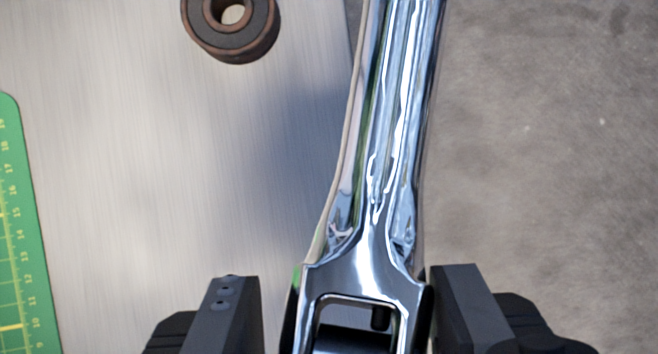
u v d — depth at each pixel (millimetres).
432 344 139
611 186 1350
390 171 135
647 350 1350
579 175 1349
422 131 138
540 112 1349
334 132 443
